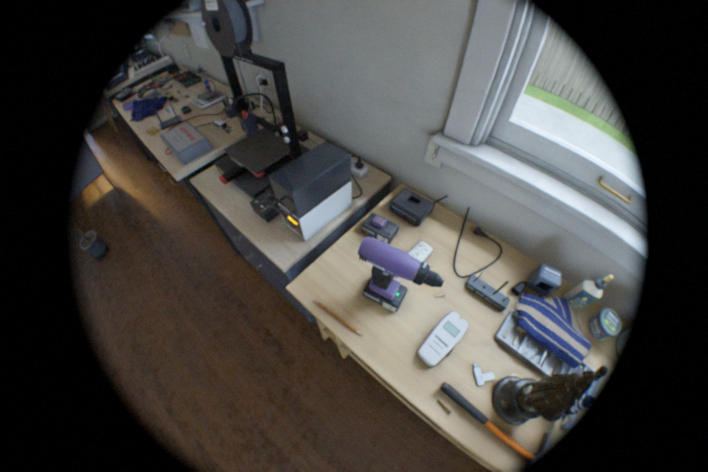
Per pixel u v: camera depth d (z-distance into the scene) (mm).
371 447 1074
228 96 1474
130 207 1947
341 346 1102
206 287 1542
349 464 1030
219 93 1444
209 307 1466
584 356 560
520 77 603
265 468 1005
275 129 886
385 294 660
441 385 588
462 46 600
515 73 605
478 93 637
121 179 2165
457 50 615
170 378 1218
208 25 673
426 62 692
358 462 1036
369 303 716
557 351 588
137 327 1369
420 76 733
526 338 633
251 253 1192
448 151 823
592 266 712
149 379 1202
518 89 626
